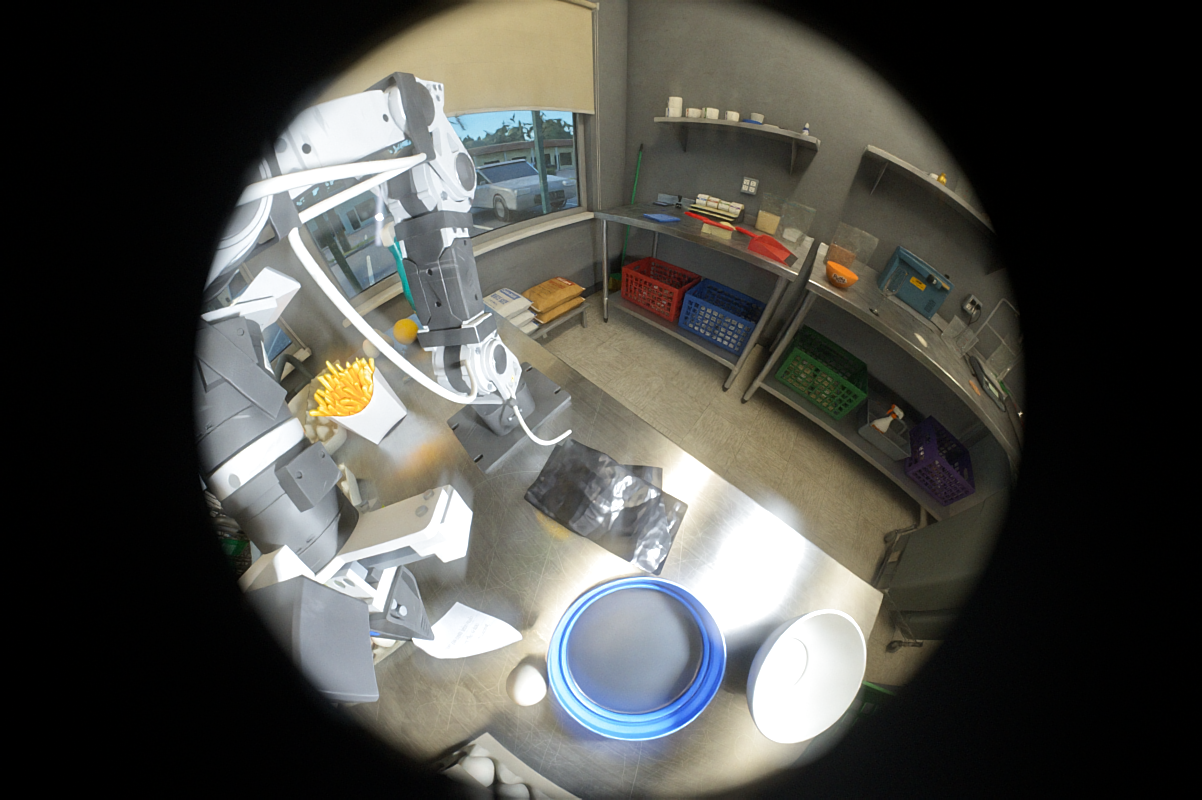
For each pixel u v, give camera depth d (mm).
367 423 293
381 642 121
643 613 203
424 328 208
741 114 840
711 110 824
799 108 615
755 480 1139
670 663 166
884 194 615
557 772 76
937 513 631
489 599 208
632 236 2038
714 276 1760
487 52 467
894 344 1003
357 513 81
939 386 824
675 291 1406
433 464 310
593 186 1529
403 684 118
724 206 1245
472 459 309
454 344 216
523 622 196
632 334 1878
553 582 227
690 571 232
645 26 598
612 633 190
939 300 599
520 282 1618
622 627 194
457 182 142
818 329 1390
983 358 482
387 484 283
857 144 548
